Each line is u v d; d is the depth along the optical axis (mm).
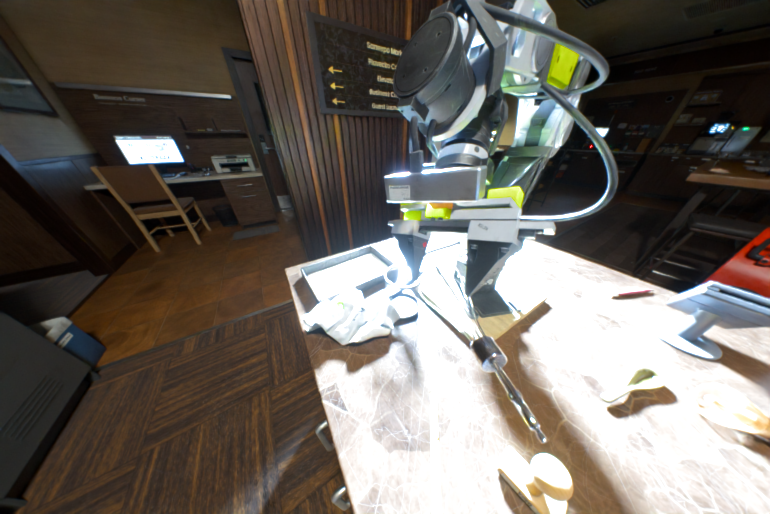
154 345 1219
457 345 369
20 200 1424
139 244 2293
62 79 1873
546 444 248
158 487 718
